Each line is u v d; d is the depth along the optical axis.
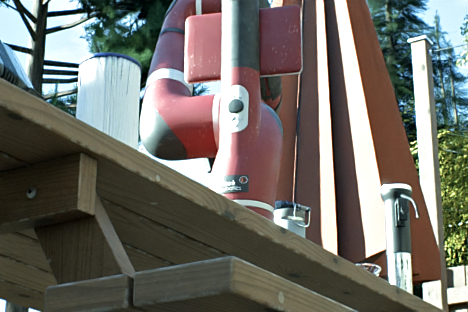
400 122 3.804
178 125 2.323
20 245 1.987
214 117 2.309
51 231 1.592
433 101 6.315
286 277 2.181
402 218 2.733
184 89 2.435
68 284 1.168
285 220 2.598
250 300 1.085
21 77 1.627
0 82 1.409
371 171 3.417
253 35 2.317
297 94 3.761
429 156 6.145
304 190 3.557
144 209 1.792
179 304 1.101
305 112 3.700
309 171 3.571
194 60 2.370
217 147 2.326
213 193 1.808
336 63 3.735
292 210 2.608
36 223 1.588
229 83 2.269
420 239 3.619
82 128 1.541
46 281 2.222
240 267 1.071
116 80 1.790
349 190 3.483
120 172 1.633
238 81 2.264
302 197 3.551
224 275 1.063
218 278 1.065
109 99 1.771
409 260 2.746
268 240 1.949
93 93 1.778
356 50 3.852
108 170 1.625
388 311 2.456
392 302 2.377
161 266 2.109
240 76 2.268
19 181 1.605
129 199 1.746
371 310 2.446
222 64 2.311
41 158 1.581
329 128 3.568
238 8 2.329
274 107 2.901
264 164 2.193
